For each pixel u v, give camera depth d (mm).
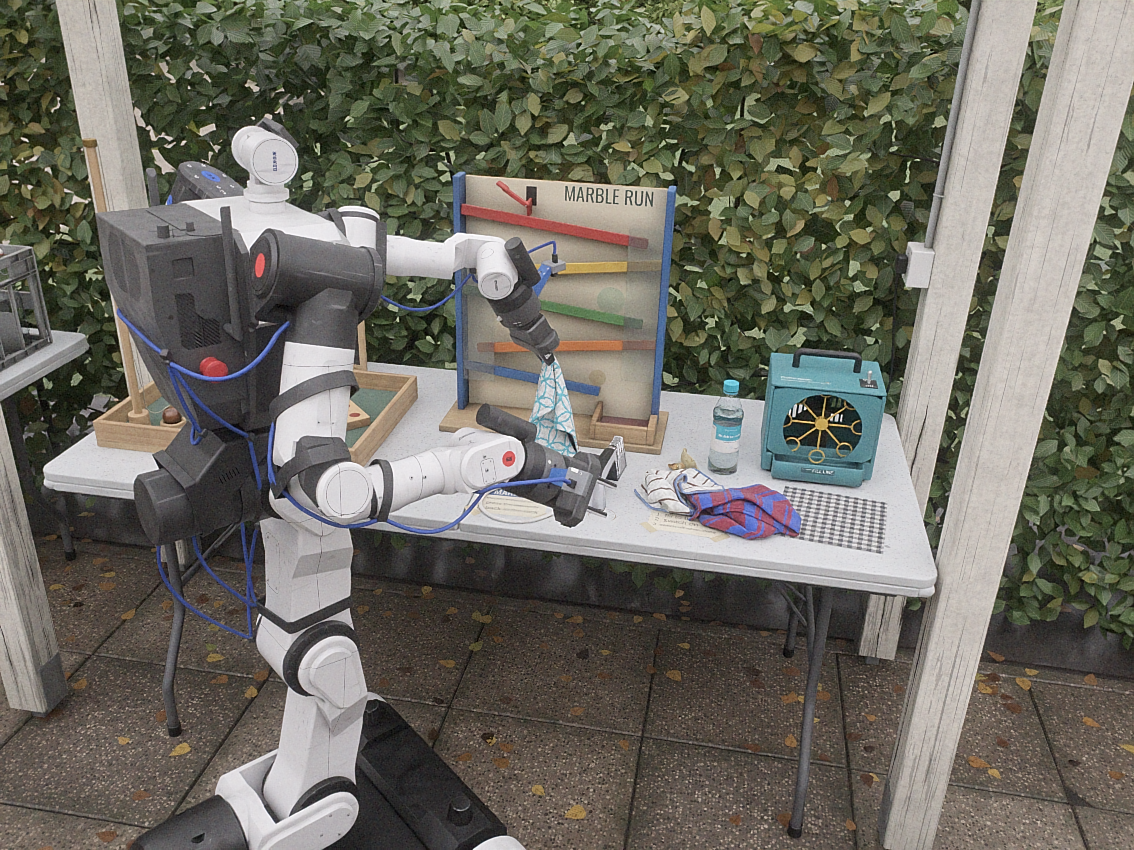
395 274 1815
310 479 1268
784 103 2437
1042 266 1570
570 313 2238
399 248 1790
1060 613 2993
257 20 2566
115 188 2525
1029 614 2820
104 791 2276
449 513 1987
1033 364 1638
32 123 2787
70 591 2957
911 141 2425
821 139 2838
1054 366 1633
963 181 2154
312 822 1815
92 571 3051
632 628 2868
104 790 2279
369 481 1308
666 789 2324
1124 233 2332
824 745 2469
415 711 2535
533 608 2940
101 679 2613
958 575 1826
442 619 2877
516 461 1457
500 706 2560
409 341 3219
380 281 1301
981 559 1804
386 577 3060
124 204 2539
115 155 2487
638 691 2626
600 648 2782
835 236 2876
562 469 1483
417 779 2077
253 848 1773
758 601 2999
